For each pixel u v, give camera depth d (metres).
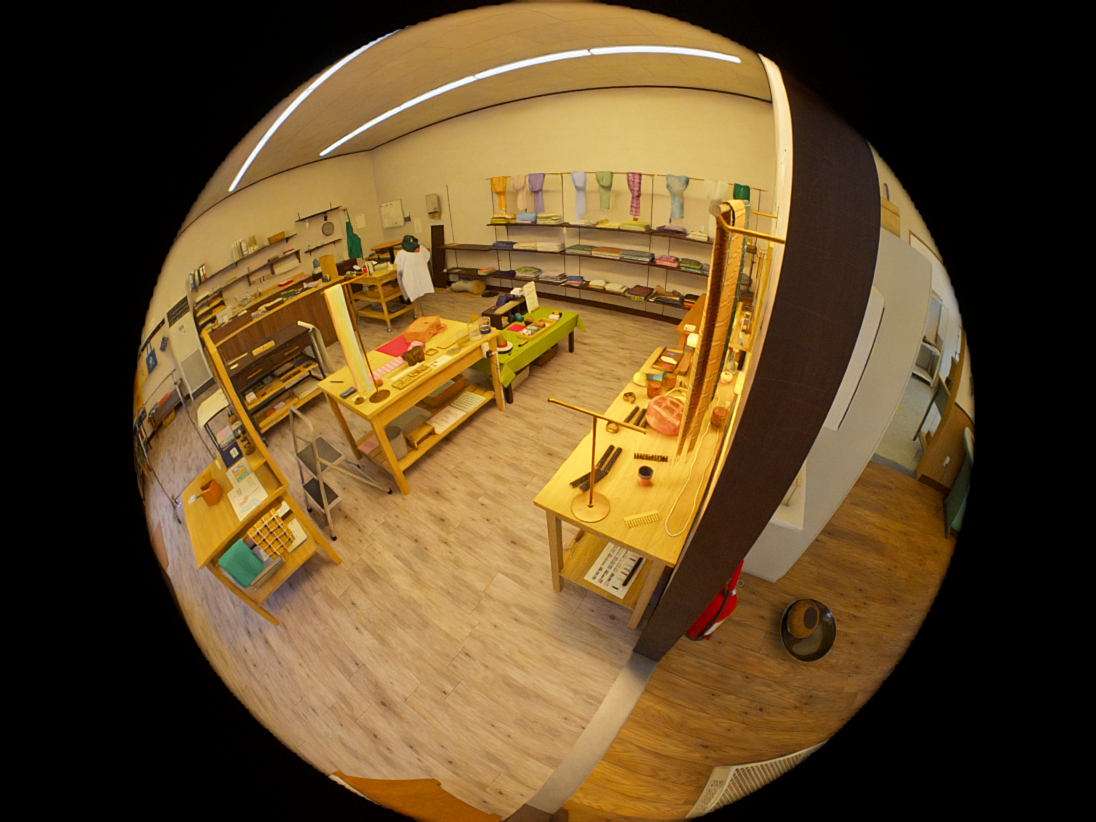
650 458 1.413
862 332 0.473
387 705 1.222
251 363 2.371
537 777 0.982
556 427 2.844
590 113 3.241
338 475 2.473
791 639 1.366
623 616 1.630
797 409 0.496
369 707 1.193
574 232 4.402
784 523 0.740
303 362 3.067
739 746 0.966
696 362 0.842
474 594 1.756
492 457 2.599
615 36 1.343
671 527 1.146
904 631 1.032
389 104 2.589
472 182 4.679
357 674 1.330
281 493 1.426
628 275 4.373
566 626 1.606
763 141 2.470
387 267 4.475
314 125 2.247
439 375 2.267
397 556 1.934
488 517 2.172
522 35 1.354
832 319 0.391
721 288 0.975
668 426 1.457
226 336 3.019
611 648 1.498
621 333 4.194
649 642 1.311
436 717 1.208
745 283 3.311
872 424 0.955
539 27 1.205
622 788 0.904
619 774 0.973
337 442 2.789
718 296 0.918
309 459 1.928
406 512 2.203
